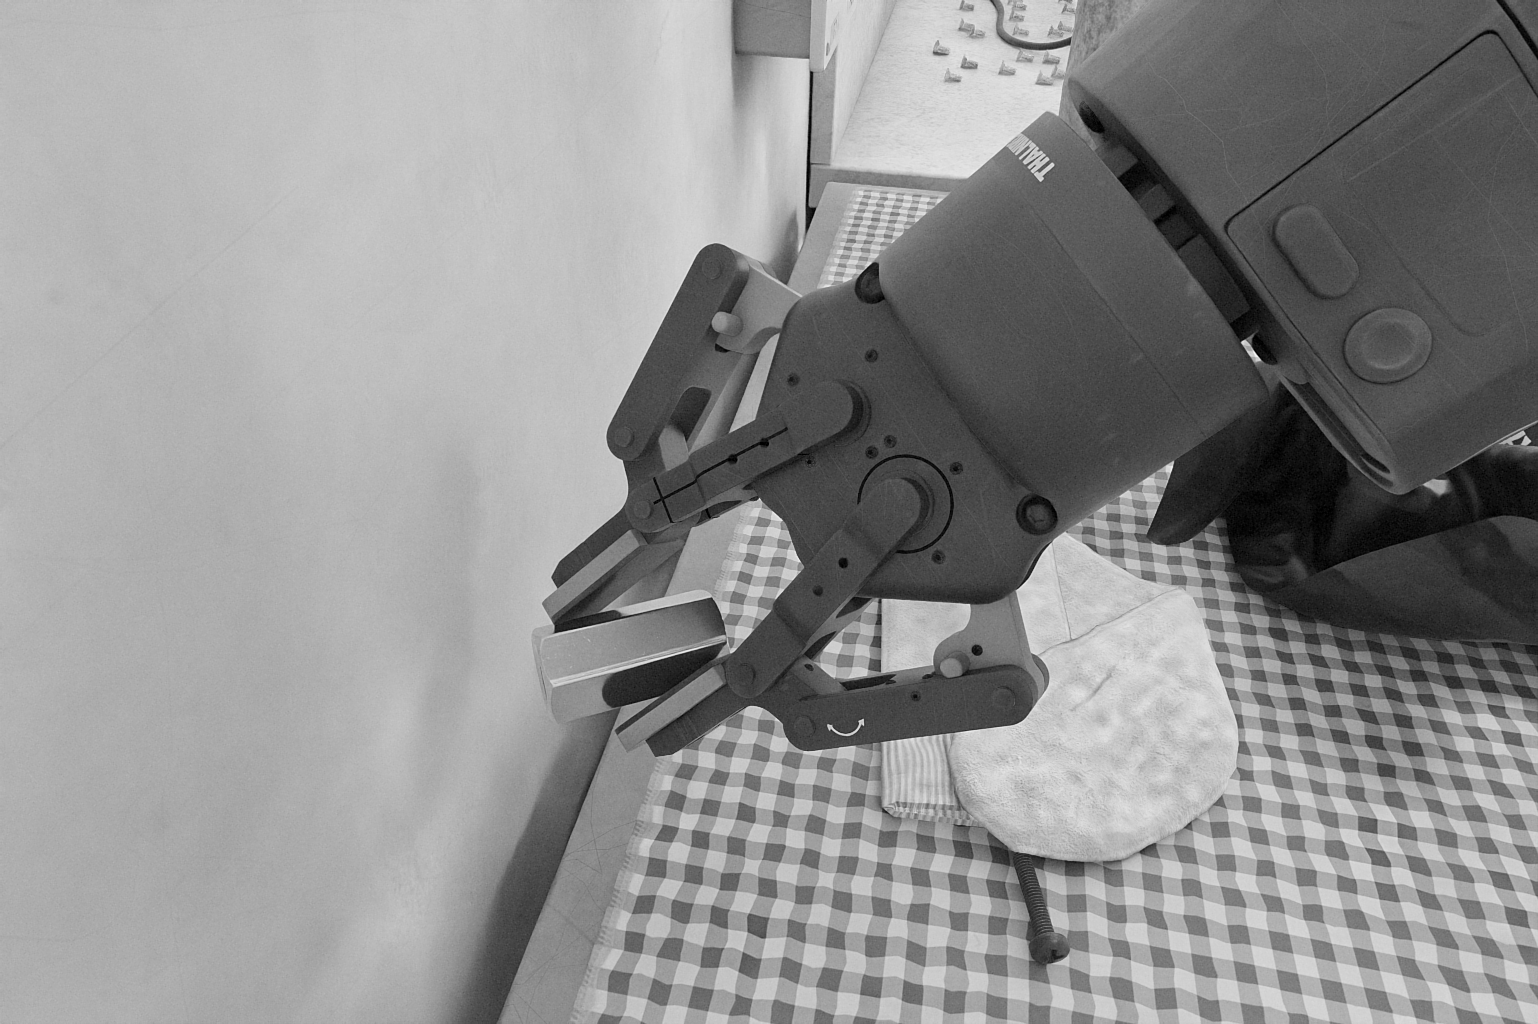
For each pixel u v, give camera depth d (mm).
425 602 239
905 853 309
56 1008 146
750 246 574
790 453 219
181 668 160
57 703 138
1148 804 314
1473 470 370
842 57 714
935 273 187
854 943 287
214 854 175
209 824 173
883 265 202
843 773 331
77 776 143
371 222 195
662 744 249
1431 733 346
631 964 282
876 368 216
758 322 235
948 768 325
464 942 293
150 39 138
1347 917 295
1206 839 314
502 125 245
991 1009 274
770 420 221
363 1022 238
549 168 277
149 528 150
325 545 195
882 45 976
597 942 287
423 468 229
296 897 202
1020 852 301
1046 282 175
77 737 142
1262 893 300
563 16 272
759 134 556
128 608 148
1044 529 205
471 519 258
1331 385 165
